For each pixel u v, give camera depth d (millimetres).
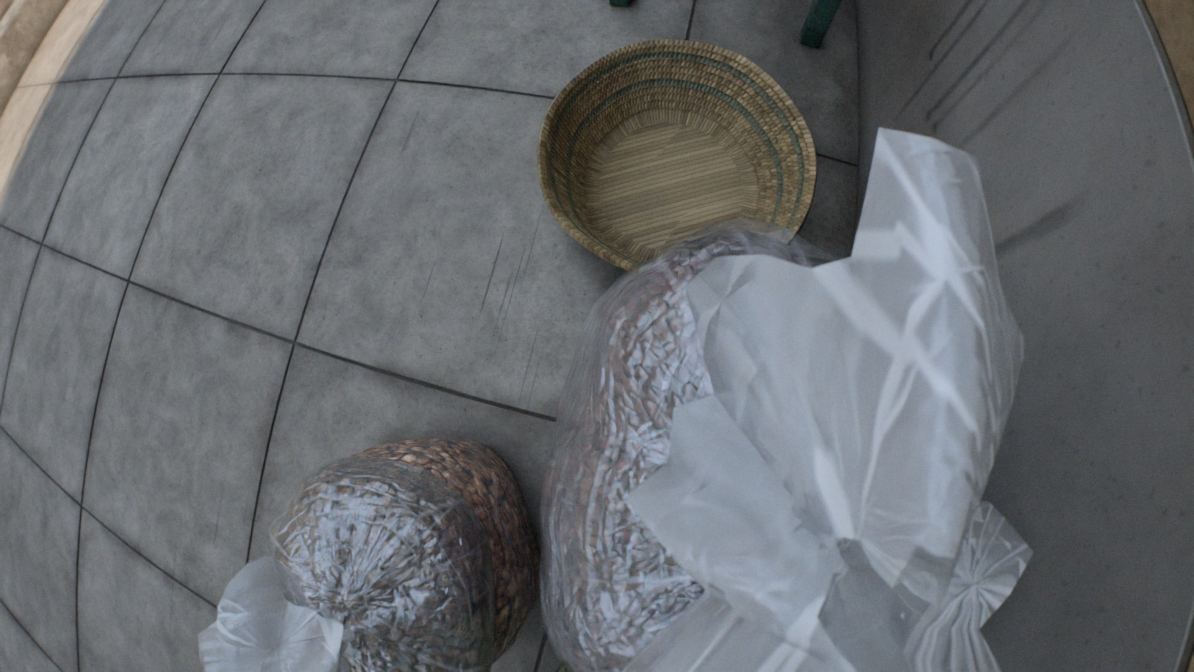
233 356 588
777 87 527
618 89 589
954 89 373
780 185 560
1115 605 125
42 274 643
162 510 539
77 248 649
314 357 584
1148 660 94
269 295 606
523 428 557
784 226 514
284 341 591
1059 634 150
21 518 530
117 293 621
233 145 668
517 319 585
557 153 550
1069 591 156
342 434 560
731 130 609
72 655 470
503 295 593
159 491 546
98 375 589
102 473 552
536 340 579
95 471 552
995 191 303
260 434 563
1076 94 212
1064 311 216
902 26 498
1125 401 158
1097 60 189
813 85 647
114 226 652
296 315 598
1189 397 119
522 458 549
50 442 564
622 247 585
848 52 661
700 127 623
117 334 604
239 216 637
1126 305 168
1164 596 101
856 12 680
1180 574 98
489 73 668
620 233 593
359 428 562
